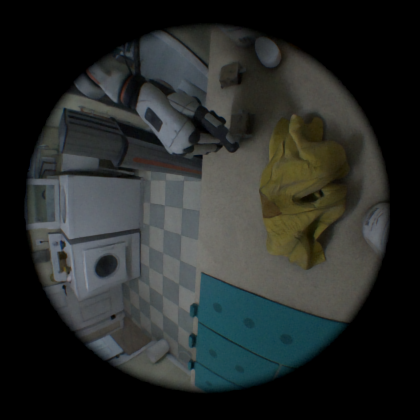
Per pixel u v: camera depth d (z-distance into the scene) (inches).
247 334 15.80
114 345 130.18
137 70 9.71
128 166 24.66
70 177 59.22
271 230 11.40
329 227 11.58
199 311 19.62
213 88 17.04
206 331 19.13
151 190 83.18
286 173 10.14
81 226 64.87
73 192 60.97
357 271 10.38
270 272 14.46
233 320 16.76
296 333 12.88
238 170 15.88
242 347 16.30
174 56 69.83
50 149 69.25
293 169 9.82
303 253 10.99
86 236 66.93
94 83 9.44
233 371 16.96
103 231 73.15
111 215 75.67
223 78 14.96
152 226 84.17
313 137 11.37
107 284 74.78
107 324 101.56
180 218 71.55
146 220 87.16
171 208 74.73
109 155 21.68
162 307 83.55
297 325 12.86
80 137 17.44
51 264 76.40
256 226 15.08
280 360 13.64
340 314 10.94
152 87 10.23
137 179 90.36
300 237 10.68
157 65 77.59
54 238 71.81
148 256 87.95
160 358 79.66
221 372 18.05
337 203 9.56
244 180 15.56
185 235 70.23
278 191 11.27
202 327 19.49
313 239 11.14
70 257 63.17
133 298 102.52
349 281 10.71
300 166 9.53
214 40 16.49
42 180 63.03
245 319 15.89
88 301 90.63
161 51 75.67
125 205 81.12
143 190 86.78
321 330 11.61
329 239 11.60
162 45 75.25
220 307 17.69
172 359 79.62
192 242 68.01
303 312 12.63
